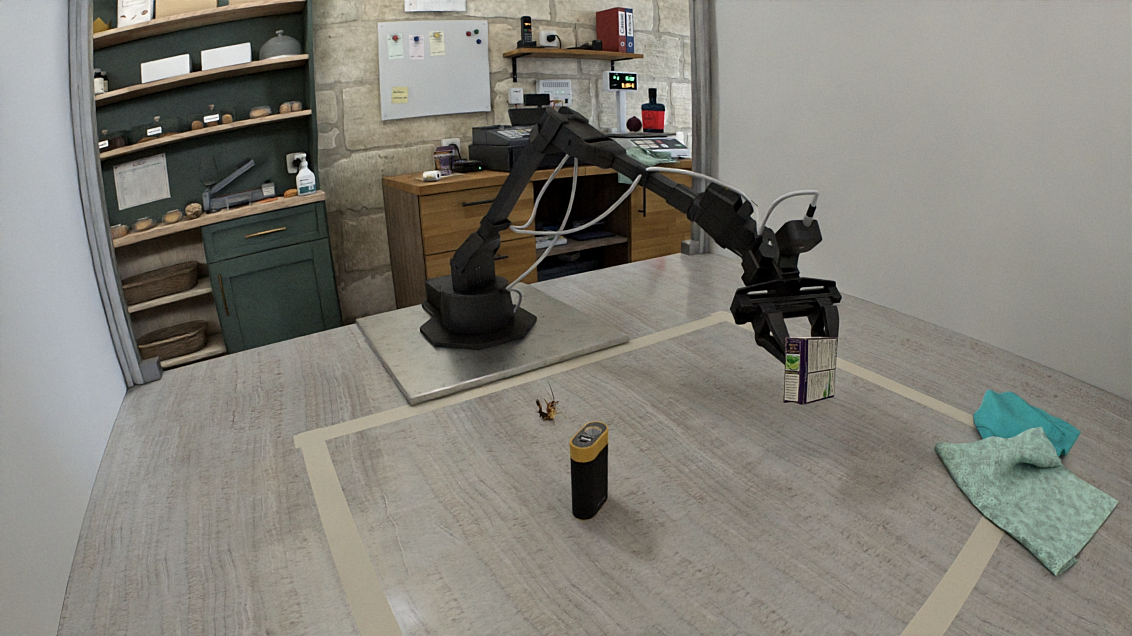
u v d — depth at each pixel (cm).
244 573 44.4
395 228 225.7
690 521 53.1
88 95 62.5
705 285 125.5
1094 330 66.2
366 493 58.2
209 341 199.1
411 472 62.3
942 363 81.8
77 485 48.2
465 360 88.3
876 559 44.2
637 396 78.4
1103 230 61.4
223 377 86.2
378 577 46.1
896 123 95.1
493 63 242.5
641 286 125.9
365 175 227.8
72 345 57.3
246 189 198.6
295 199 189.5
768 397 76.0
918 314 101.8
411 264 214.2
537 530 53.0
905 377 78.3
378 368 89.3
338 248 231.9
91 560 41.0
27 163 45.1
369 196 231.8
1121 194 56.6
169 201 180.4
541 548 50.5
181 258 190.2
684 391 79.1
